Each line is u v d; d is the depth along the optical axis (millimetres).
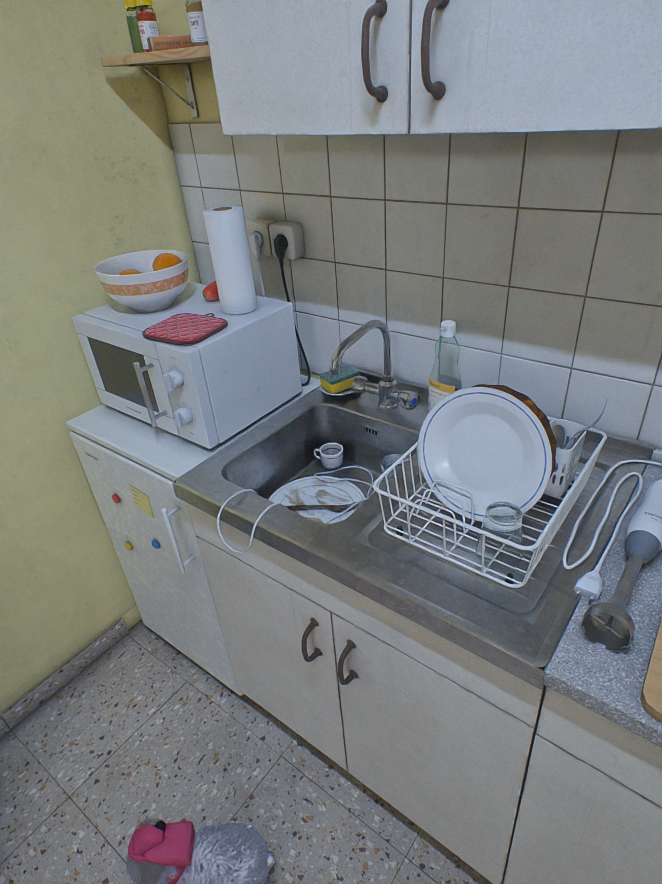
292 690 1382
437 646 921
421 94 793
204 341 1195
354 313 1444
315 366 1628
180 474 1241
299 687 1347
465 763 1044
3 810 1502
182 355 1171
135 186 1505
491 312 1213
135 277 1268
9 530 1505
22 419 1444
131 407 1427
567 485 1043
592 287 1066
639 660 768
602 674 754
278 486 1389
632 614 831
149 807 1477
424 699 1025
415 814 1285
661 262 980
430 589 894
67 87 1311
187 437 1327
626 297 1039
